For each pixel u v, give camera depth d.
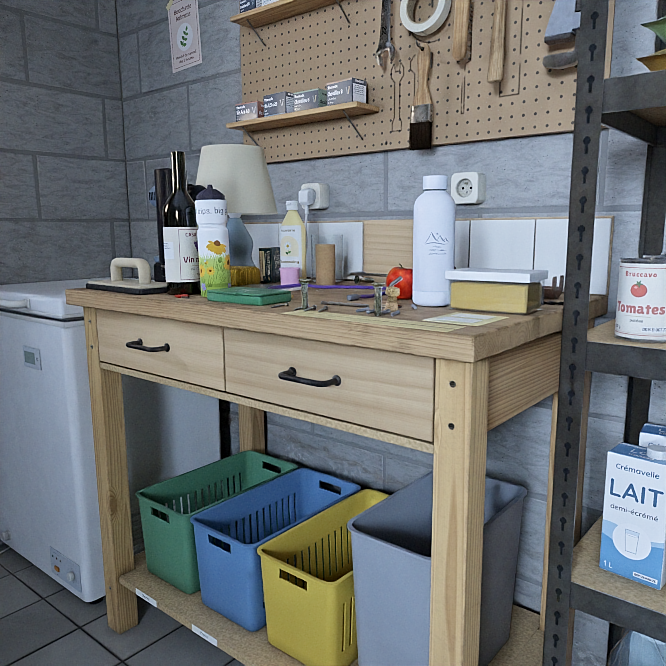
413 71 1.383
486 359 0.840
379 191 1.522
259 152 1.573
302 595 1.174
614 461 0.893
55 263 2.038
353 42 1.475
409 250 1.469
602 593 0.869
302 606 1.180
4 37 1.845
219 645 1.285
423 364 0.856
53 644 1.516
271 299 1.097
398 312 0.956
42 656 1.473
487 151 1.328
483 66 1.278
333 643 1.154
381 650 1.084
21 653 1.484
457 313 0.960
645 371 0.792
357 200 1.568
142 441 1.703
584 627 1.336
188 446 1.830
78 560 1.622
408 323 0.864
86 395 1.559
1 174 1.879
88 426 1.572
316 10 1.532
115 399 1.469
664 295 0.802
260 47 1.669
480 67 1.282
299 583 1.349
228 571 1.318
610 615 0.866
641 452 0.891
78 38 2.019
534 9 1.197
